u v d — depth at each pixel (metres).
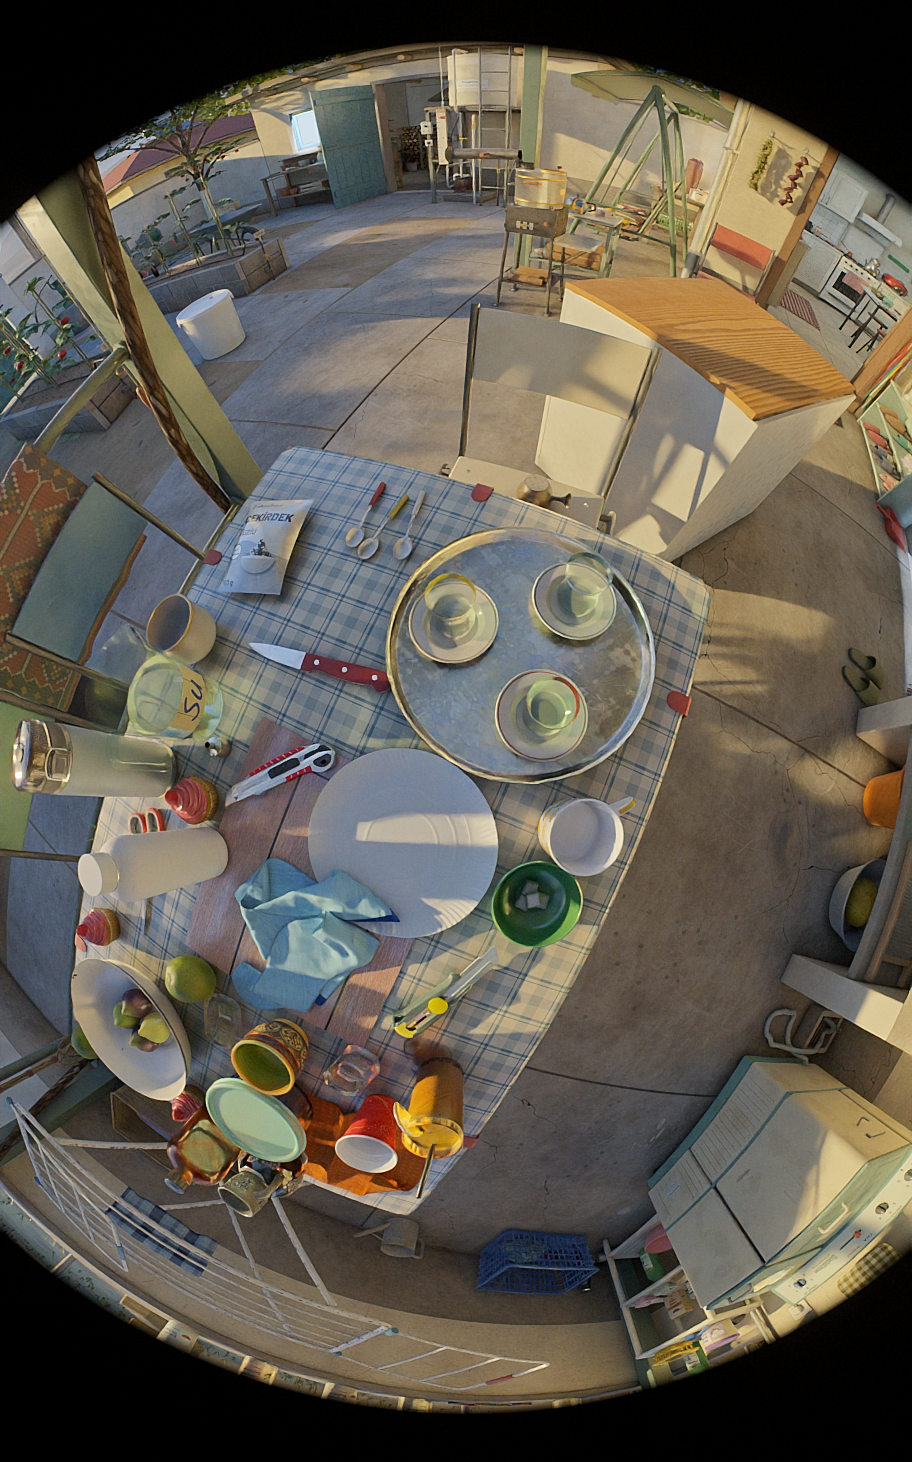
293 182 1.984
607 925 1.162
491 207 2.092
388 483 0.561
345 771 0.487
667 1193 0.785
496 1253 0.806
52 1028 1.045
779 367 0.587
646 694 0.487
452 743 0.500
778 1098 0.736
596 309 0.645
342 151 1.343
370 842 0.484
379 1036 0.448
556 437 1.182
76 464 1.554
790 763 1.220
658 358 0.536
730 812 1.203
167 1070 0.408
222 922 0.470
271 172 1.690
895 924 0.787
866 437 1.450
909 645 1.282
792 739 1.233
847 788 1.198
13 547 0.429
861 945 0.827
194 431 0.731
